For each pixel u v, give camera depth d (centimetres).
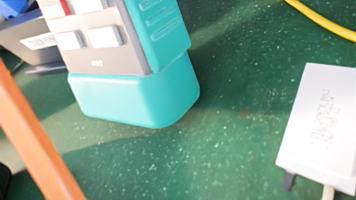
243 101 15.6
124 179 16.4
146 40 14.2
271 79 15.6
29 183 20.4
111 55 15.6
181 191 14.1
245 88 16.1
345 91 13.0
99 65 16.6
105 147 18.8
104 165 17.8
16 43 28.2
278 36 17.3
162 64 14.7
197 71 18.9
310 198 11.2
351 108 12.4
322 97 13.4
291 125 13.3
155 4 14.9
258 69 16.5
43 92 28.0
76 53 17.5
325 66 14.3
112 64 15.8
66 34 16.9
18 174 21.7
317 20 16.1
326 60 14.6
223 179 13.4
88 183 17.6
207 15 22.3
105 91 16.4
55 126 23.3
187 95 15.8
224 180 13.4
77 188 6.7
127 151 17.6
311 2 17.6
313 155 12.0
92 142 19.8
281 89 14.9
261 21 18.8
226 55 18.5
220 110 16.0
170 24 15.4
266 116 14.3
